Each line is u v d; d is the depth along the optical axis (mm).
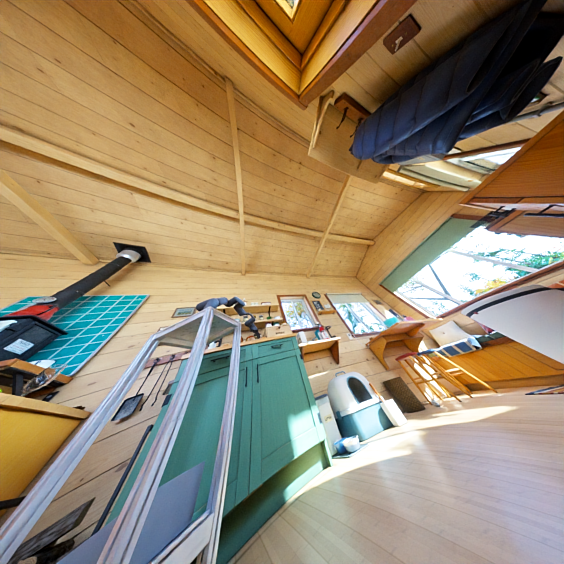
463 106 657
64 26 1546
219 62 1441
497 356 2114
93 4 1492
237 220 2671
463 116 653
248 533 851
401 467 671
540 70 665
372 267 4082
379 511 507
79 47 1591
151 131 1867
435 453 705
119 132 1877
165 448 526
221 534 837
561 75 800
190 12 1149
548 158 710
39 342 1414
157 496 539
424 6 627
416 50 732
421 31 680
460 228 2739
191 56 1602
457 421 1052
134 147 1953
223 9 1022
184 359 1185
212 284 2537
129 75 1655
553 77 806
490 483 500
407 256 3294
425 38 695
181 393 597
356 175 1493
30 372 1198
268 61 1122
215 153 2009
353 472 791
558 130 709
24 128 1898
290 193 2513
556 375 1934
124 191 2182
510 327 844
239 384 1136
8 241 2171
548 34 652
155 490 489
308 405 1156
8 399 923
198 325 1005
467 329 2681
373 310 3384
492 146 1307
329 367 1887
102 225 2255
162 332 937
